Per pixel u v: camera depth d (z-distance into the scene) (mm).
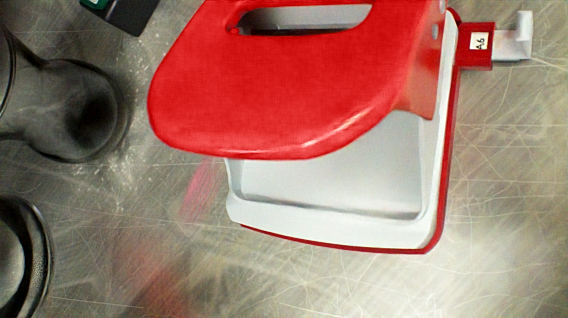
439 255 249
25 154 366
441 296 247
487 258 241
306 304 272
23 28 383
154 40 334
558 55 240
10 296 354
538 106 241
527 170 239
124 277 320
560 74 239
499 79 249
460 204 249
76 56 359
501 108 247
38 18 379
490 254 241
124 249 322
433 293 248
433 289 249
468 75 255
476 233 244
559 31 241
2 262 361
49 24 373
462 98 255
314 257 274
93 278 329
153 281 311
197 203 306
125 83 339
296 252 278
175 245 308
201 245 301
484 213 244
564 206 231
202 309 296
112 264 324
